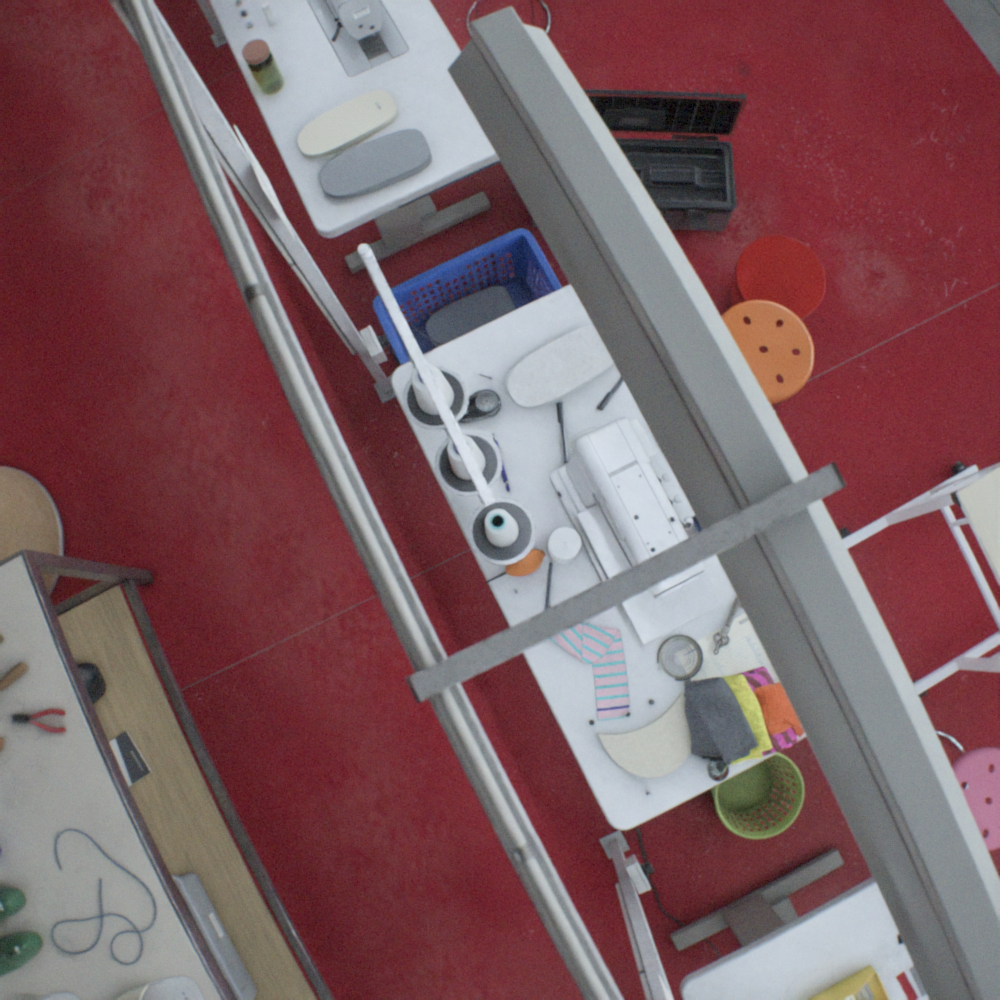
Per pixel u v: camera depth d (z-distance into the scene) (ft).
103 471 9.729
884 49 10.123
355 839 9.044
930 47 10.112
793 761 8.975
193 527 9.591
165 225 10.136
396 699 9.242
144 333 9.945
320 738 9.213
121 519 9.639
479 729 2.776
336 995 8.795
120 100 10.445
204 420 9.760
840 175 9.884
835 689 2.803
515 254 9.237
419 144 7.327
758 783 8.947
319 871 9.006
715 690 6.455
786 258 8.778
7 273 10.161
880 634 2.926
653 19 10.281
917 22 10.173
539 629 2.725
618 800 6.615
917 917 2.749
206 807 8.512
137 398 9.834
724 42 10.199
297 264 6.132
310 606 9.416
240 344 9.869
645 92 8.456
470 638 9.303
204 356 9.869
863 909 6.394
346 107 7.454
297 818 9.097
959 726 8.936
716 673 6.720
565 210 3.129
